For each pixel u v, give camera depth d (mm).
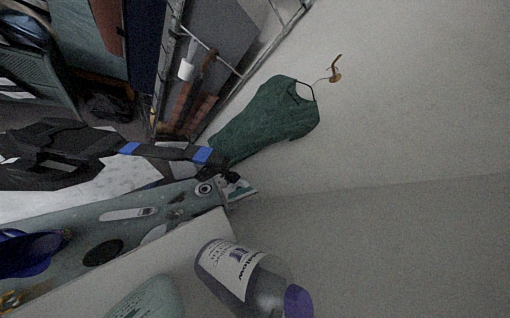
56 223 327
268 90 624
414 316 126
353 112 474
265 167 818
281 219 447
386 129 422
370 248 218
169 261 218
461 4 305
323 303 162
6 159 365
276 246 307
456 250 172
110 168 507
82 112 1076
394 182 428
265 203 724
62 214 340
